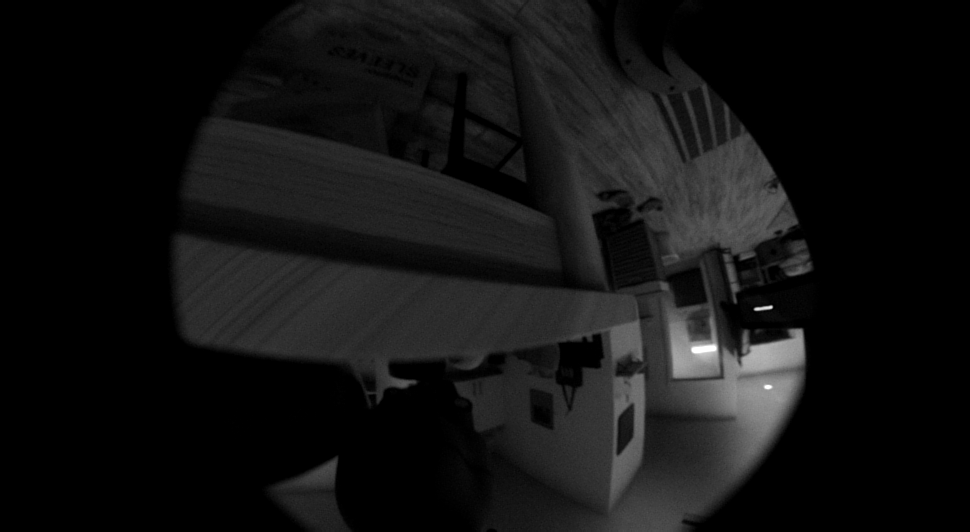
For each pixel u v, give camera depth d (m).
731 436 1.245
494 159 0.904
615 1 0.253
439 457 0.066
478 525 0.053
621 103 0.585
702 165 0.813
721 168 0.796
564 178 0.207
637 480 1.313
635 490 1.183
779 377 1.662
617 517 0.928
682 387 2.329
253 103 0.168
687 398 2.206
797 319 0.119
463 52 0.441
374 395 1.565
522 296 0.090
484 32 0.387
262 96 0.359
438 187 0.126
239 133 0.052
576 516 1.067
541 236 0.177
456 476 0.065
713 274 2.282
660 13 0.220
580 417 1.552
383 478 0.053
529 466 1.841
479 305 0.076
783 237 1.783
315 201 0.078
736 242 2.028
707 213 1.317
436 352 0.061
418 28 0.353
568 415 1.657
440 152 0.837
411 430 0.059
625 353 1.651
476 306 0.075
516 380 2.327
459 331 0.068
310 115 0.223
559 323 0.101
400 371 0.205
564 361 0.611
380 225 0.098
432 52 0.429
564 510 1.172
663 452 1.602
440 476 0.059
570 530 0.919
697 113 0.531
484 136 0.771
